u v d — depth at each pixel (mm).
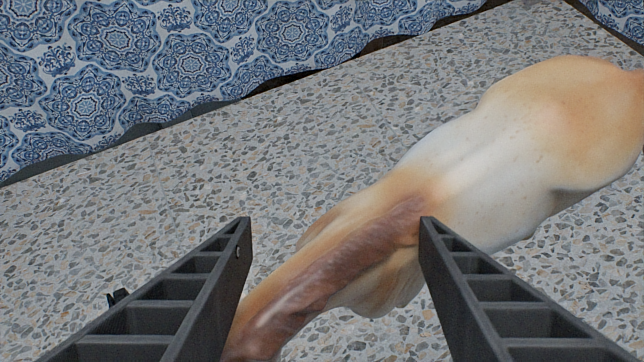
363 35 864
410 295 189
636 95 171
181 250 664
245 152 759
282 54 824
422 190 167
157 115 805
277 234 664
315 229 181
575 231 622
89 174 765
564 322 95
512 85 172
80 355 90
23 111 721
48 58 668
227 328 123
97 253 675
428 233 143
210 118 812
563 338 88
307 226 667
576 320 93
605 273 585
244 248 147
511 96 169
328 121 781
